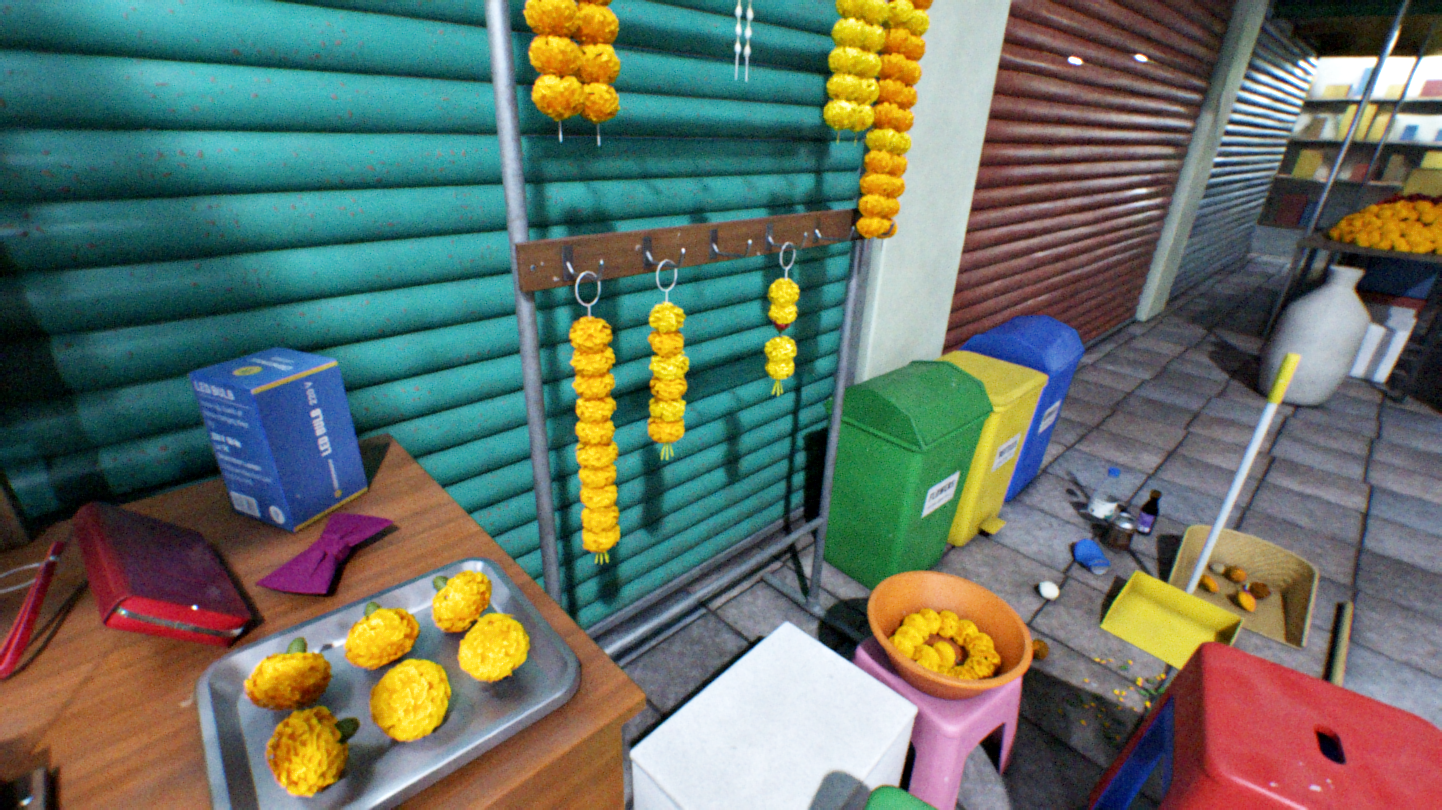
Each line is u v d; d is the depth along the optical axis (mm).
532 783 450
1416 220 3154
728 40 1265
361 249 936
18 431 742
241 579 620
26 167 679
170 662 525
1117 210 3404
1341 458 2614
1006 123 2210
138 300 777
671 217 1326
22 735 460
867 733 1052
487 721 483
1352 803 730
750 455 1800
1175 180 4042
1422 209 3107
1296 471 2496
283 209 850
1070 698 1450
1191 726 856
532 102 1035
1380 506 2274
